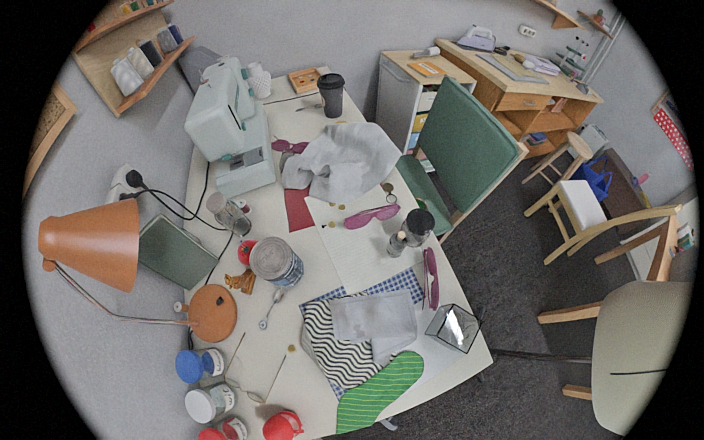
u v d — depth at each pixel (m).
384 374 0.381
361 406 0.351
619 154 1.314
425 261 0.467
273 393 0.359
